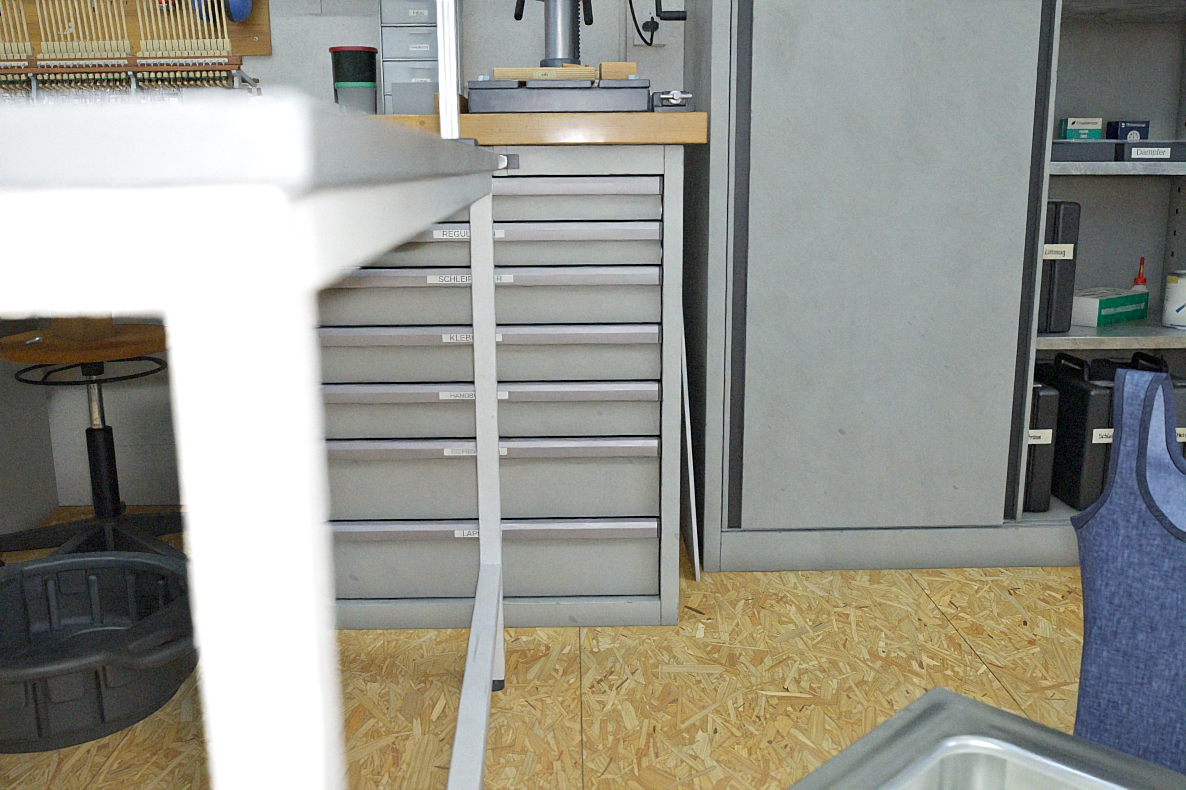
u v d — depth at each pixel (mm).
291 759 321
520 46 2403
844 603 2000
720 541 2145
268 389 297
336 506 1876
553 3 2017
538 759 1481
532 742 1525
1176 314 2228
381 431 1849
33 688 1456
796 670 1736
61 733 1473
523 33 2397
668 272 1775
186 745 1519
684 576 2139
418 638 1866
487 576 1579
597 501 1882
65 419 2567
